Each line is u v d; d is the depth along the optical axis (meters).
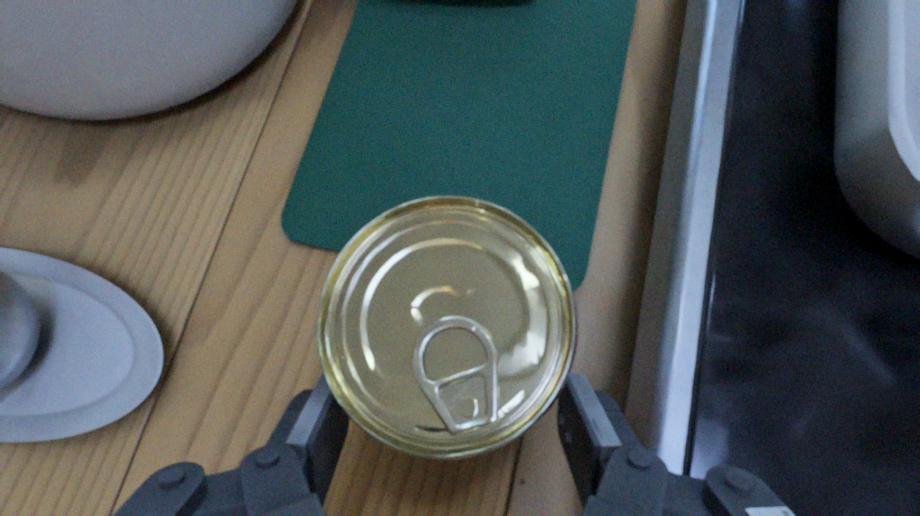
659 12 0.281
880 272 0.164
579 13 0.284
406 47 0.294
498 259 0.136
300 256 0.267
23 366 0.252
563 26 0.283
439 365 0.132
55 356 0.266
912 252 0.151
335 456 0.138
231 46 0.274
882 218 0.148
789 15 0.197
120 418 0.254
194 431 0.247
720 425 0.158
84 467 0.249
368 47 0.298
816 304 0.164
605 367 0.228
